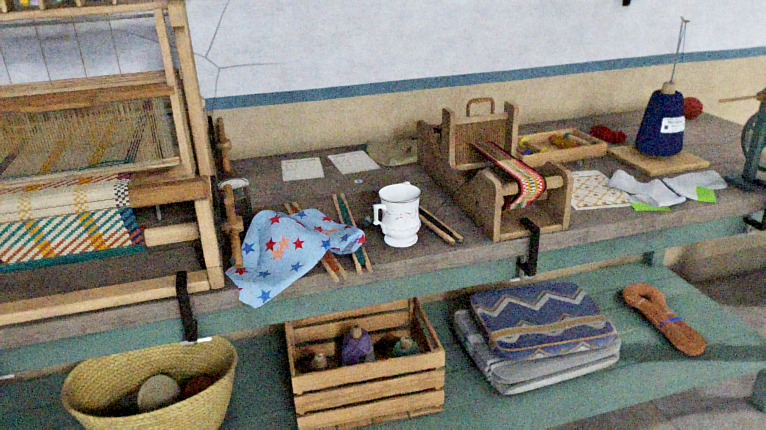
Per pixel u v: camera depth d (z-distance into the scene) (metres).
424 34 1.626
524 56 1.739
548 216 1.204
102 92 1.053
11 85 1.055
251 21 1.486
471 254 1.129
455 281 1.201
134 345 1.057
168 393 1.410
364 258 1.081
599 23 1.761
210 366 1.553
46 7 1.018
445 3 1.606
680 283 2.017
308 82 1.592
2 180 0.919
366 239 1.169
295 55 1.552
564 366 1.567
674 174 1.418
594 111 1.887
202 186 0.931
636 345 1.727
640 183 1.369
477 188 1.173
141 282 1.012
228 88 1.539
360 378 1.408
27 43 1.367
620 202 1.282
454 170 1.288
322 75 1.595
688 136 1.668
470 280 1.211
